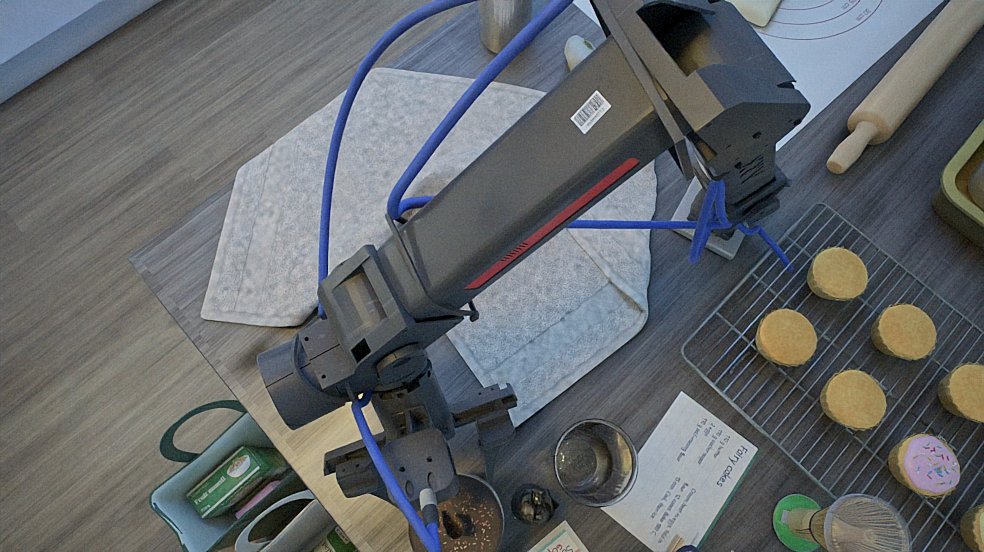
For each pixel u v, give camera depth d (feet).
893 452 1.867
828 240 2.194
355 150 2.264
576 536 1.856
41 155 5.577
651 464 1.928
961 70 2.451
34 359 4.963
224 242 2.136
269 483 4.243
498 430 1.587
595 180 0.926
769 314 1.951
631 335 2.047
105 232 5.339
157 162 5.573
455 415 1.611
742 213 1.835
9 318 5.071
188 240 2.151
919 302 2.123
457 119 0.974
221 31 6.064
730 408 1.992
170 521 3.587
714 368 2.034
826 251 2.017
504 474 1.912
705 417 1.979
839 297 1.972
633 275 2.082
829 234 2.202
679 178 2.265
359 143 2.274
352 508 1.872
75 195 5.451
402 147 2.272
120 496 4.633
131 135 5.661
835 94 2.396
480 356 2.020
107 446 4.751
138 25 6.073
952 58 2.305
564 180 0.918
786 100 0.901
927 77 2.243
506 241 0.987
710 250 2.173
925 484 1.765
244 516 3.177
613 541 1.854
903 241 2.198
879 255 2.178
